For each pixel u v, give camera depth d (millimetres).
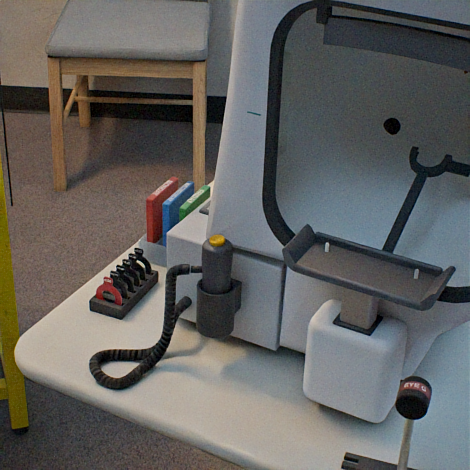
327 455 1036
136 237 2759
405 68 1211
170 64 2781
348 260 1017
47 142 3280
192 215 1204
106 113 3469
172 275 1100
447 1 859
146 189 3010
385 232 1134
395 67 1208
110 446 2027
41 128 3375
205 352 1184
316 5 928
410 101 1219
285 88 1038
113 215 2864
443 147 1205
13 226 2794
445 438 1064
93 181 3046
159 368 1155
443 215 1145
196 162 2926
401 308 1032
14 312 1887
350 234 1123
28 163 3141
